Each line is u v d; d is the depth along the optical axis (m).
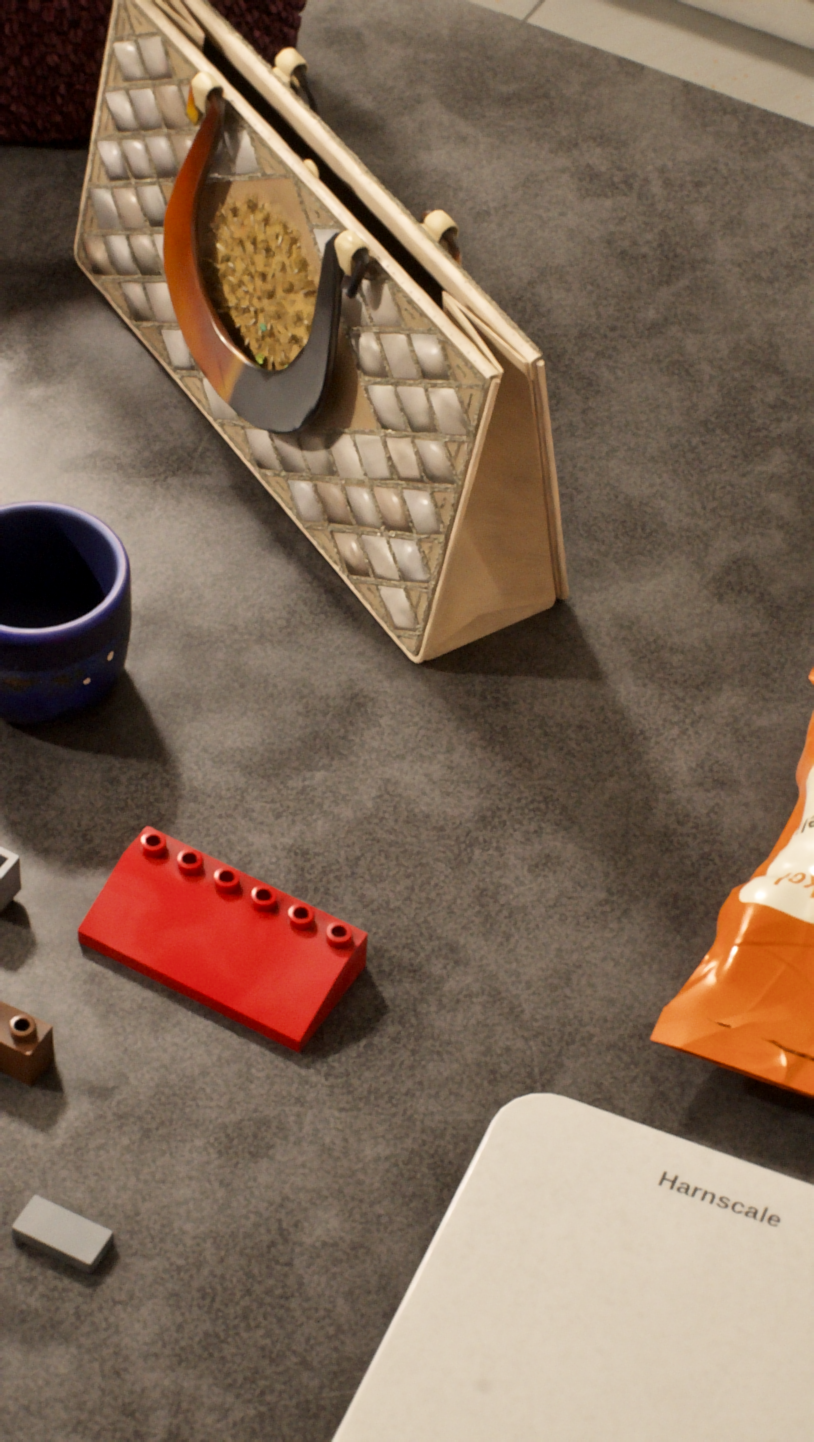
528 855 1.336
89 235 1.530
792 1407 1.160
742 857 1.340
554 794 1.357
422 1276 1.189
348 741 1.371
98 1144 1.241
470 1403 1.157
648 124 1.631
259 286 1.416
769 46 3.134
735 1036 1.255
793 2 3.103
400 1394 1.158
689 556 1.445
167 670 1.392
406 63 1.654
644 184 1.602
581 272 1.560
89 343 1.517
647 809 1.354
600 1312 1.182
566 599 1.426
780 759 1.373
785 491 1.472
